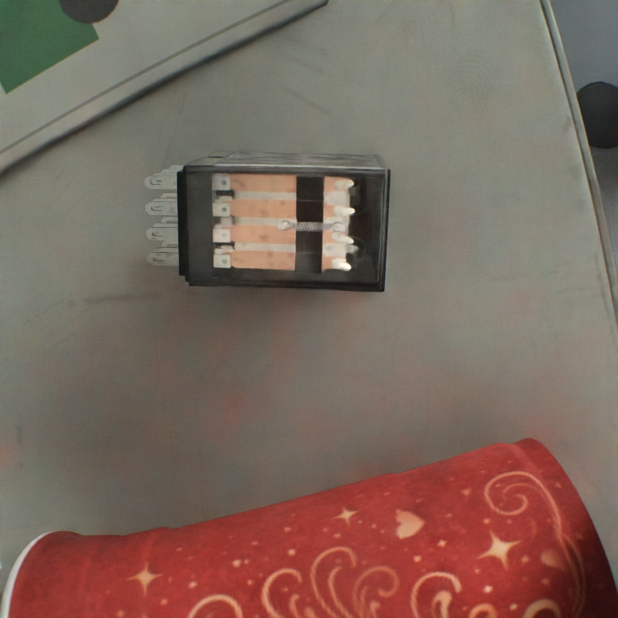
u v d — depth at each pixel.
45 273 0.146
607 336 0.143
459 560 0.110
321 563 0.113
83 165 0.138
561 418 0.150
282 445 0.155
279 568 0.114
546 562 0.107
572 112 0.130
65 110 0.132
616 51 0.650
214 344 0.148
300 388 0.150
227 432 0.155
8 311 0.149
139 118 0.134
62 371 0.153
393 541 0.114
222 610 0.110
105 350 0.150
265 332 0.147
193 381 0.151
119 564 0.123
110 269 0.144
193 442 0.156
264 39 0.128
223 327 0.147
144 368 0.151
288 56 0.129
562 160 0.132
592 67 0.658
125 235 0.142
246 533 0.125
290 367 0.149
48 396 0.155
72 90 0.130
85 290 0.146
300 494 0.159
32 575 0.121
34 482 0.163
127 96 0.130
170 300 0.146
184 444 0.157
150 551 0.126
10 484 0.164
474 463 0.127
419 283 0.142
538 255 0.139
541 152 0.132
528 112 0.130
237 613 0.109
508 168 0.133
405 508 0.119
